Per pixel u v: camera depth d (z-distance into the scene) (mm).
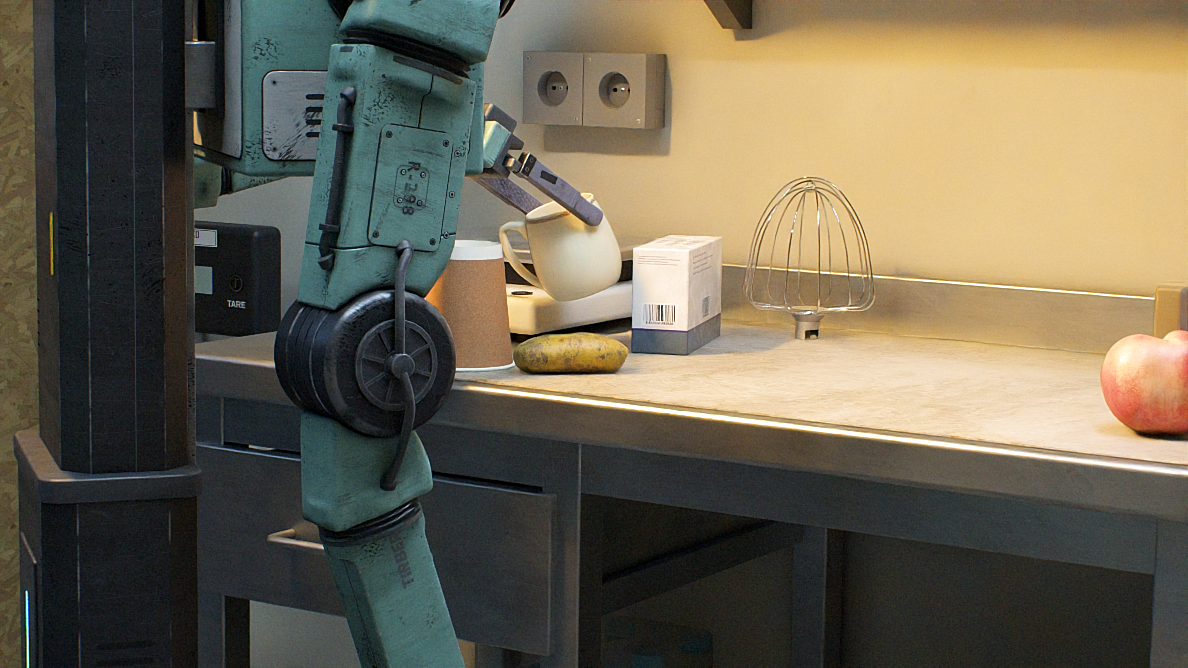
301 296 1444
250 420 2241
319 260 1410
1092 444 1792
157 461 1545
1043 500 1772
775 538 2414
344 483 1419
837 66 2449
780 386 2053
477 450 2099
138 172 1517
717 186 2542
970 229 2387
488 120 2162
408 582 1457
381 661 1463
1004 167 2360
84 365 1524
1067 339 2321
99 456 1532
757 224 2375
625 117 2546
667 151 2571
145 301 1529
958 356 2255
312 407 1437
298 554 2209
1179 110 2257
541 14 2642
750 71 2506
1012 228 2362
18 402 2996
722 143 2533
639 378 2087
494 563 2086
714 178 2543
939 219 2404
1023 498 1781
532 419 2018
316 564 2199
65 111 1509
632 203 2602
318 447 1434
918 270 2423
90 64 1499
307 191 2851
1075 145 2318
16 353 2986
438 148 1423
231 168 1549
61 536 1527
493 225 2707
